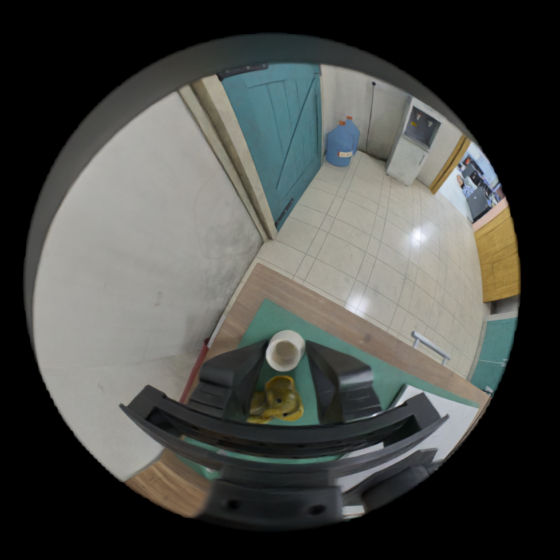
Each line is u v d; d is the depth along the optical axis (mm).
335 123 982
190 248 540
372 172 1083
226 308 1066
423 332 711
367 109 581
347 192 1082
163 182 297
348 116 724
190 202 428
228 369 64
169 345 640
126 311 354
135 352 426
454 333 587
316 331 141
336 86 470
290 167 748
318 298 152
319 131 741
